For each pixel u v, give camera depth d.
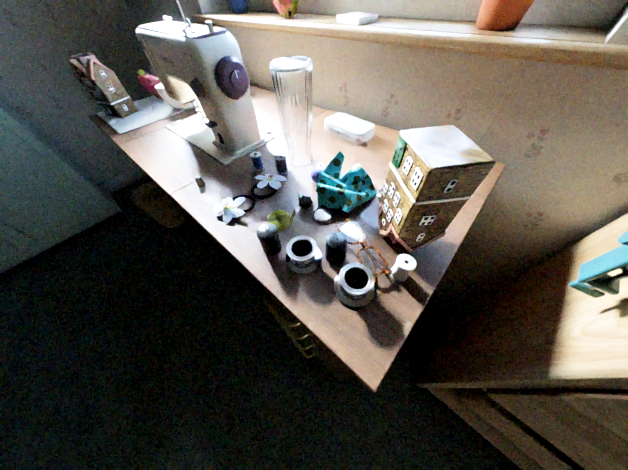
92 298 1.124
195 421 0.792
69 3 1.131
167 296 1.111
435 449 0.717
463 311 0.851
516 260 0.633
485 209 0.601
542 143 0.442
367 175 0.417
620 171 0.396
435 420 0.762
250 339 0.960
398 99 0.576
